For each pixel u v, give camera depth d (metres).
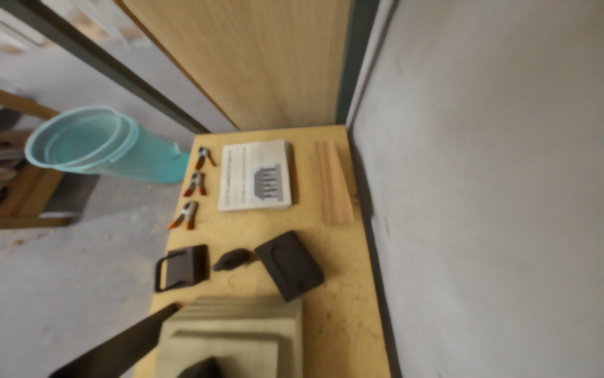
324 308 0.296
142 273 0.530
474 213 0.122
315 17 0.268
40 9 0.196
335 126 0.450
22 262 0.577
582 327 0.075
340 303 0.297
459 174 0.132
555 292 0.082
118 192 0.655
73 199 0.660
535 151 0.086
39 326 0.495
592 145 0.068
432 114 0.157
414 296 0.215
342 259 0.324
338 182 0.321
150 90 0.323
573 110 0.072
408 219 0.214
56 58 1.102
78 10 1.379
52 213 0.643
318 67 0.358
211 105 0.804
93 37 1.173
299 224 0.357
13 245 0.604
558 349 0.083
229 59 0.333
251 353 0.212
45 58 1.114
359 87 0.379
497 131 0.103
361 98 0.370
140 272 0.531
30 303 0.523
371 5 0.195
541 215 0.085
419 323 0.208
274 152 0.411
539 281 0.088
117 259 0.553
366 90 0.333
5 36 1.078
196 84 0.393
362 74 0.350
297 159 0.420
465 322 0.138
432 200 0.166
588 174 0.070
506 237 0.102
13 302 0.528
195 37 0.291
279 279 0.280
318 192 0.381
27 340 0.484
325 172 0.332
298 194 0.383
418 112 0.177
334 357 0.269
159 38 0.290
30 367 0.458
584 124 0.069
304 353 0.274
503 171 0.101
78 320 0.493
